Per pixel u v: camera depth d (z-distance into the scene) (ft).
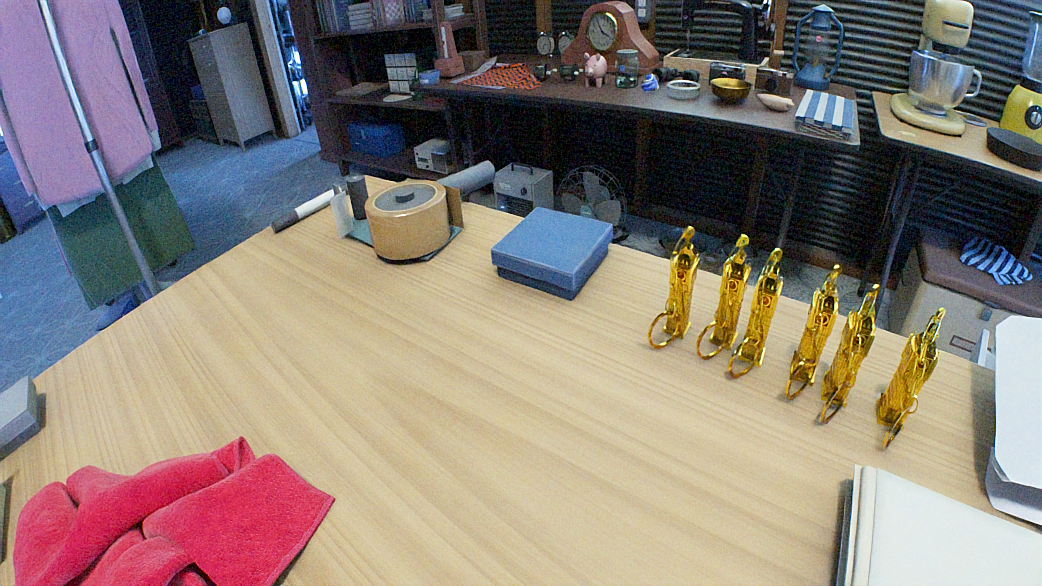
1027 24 3.381
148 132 4.258
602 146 8.047
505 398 1.098
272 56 13.747
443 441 1.014
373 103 9.036
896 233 4.167
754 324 1.043
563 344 1.228
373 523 0.867
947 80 3.252
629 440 0.965
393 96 9.153
